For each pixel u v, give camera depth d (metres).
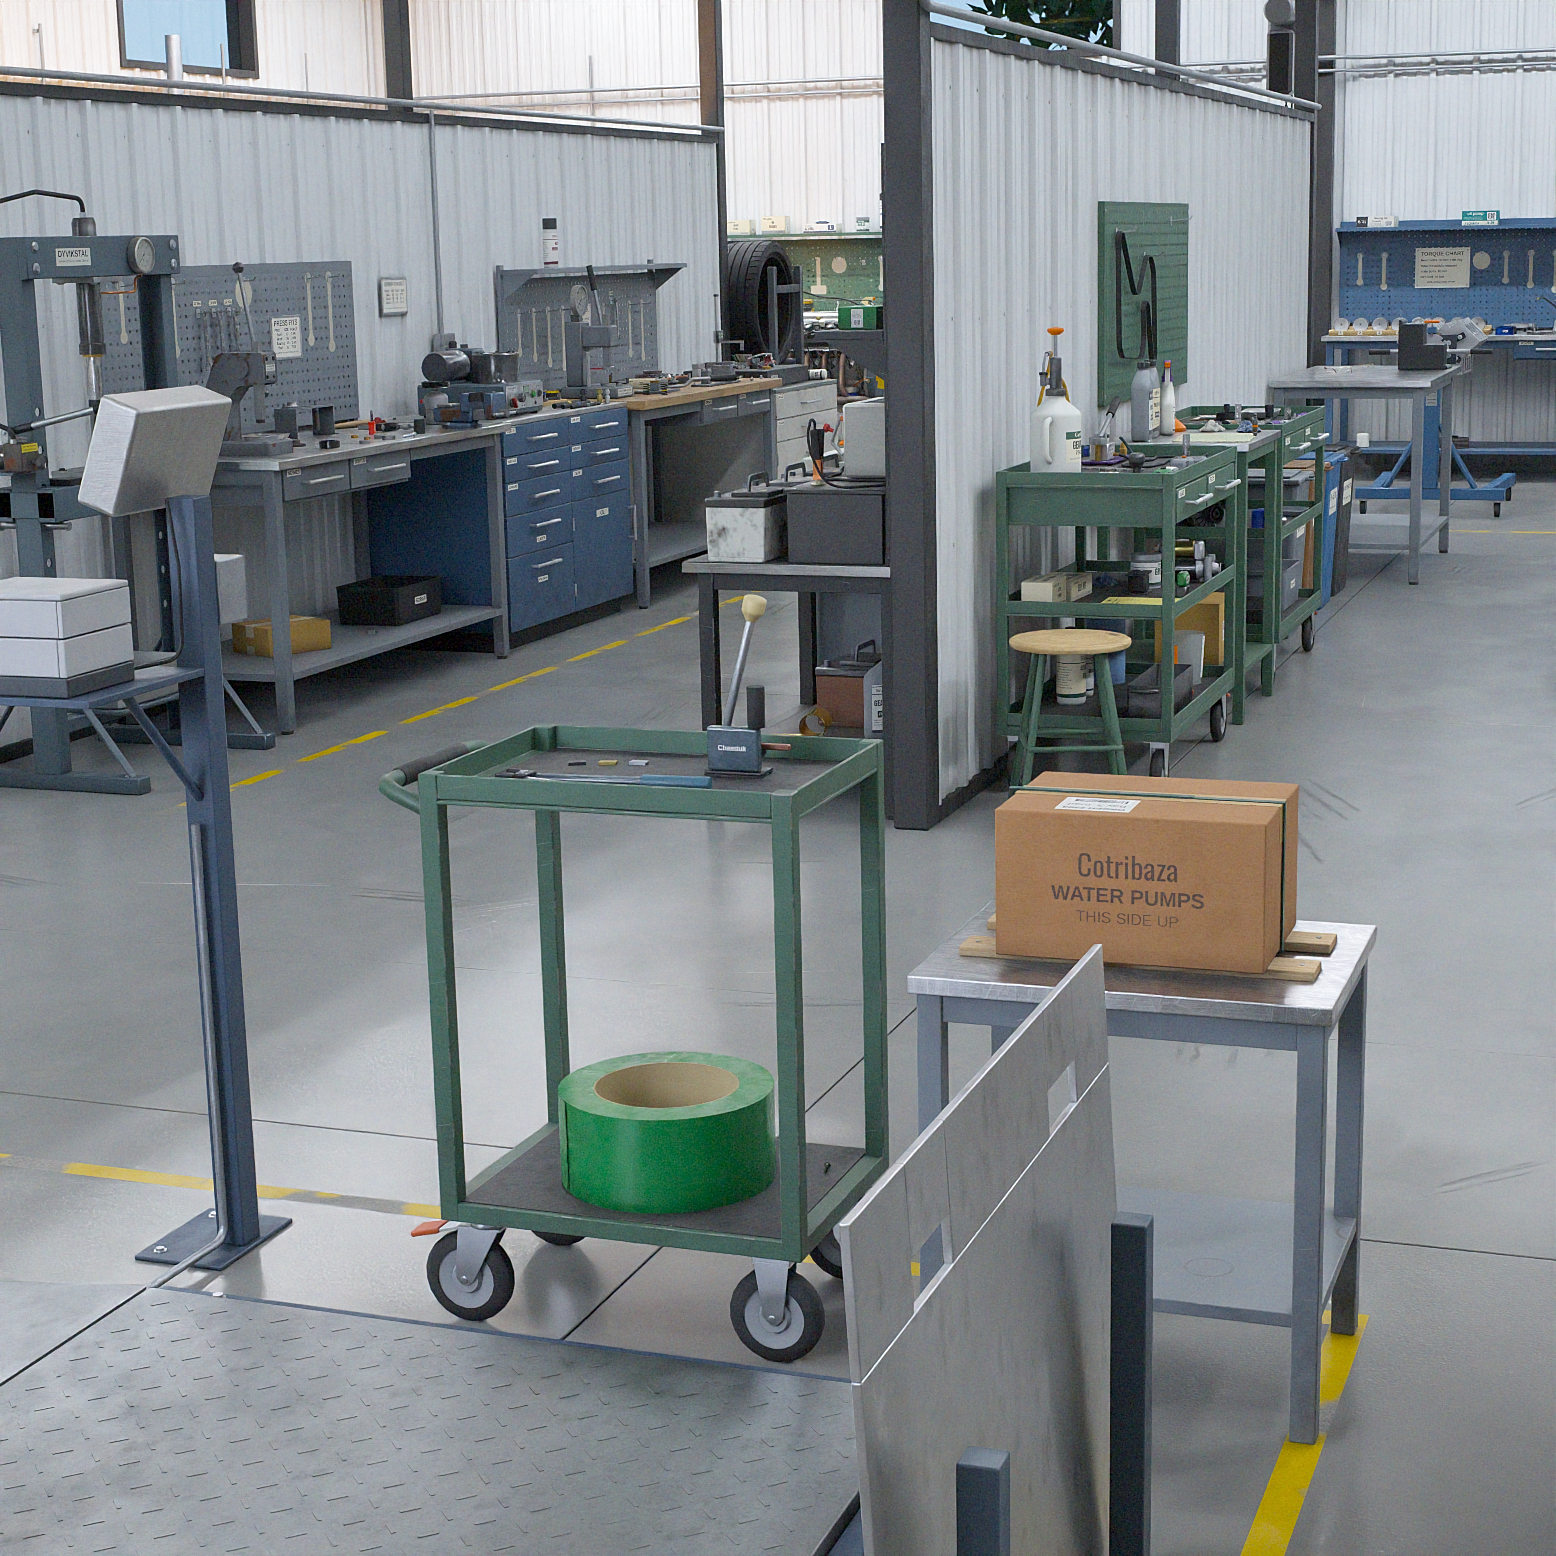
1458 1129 4.580
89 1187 4.447
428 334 10.745
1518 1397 3.526
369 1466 3.261
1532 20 16.107
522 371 11.446
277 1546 3.063
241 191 9.361
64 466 8.421
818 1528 3.079
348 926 6.129
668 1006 5.430
